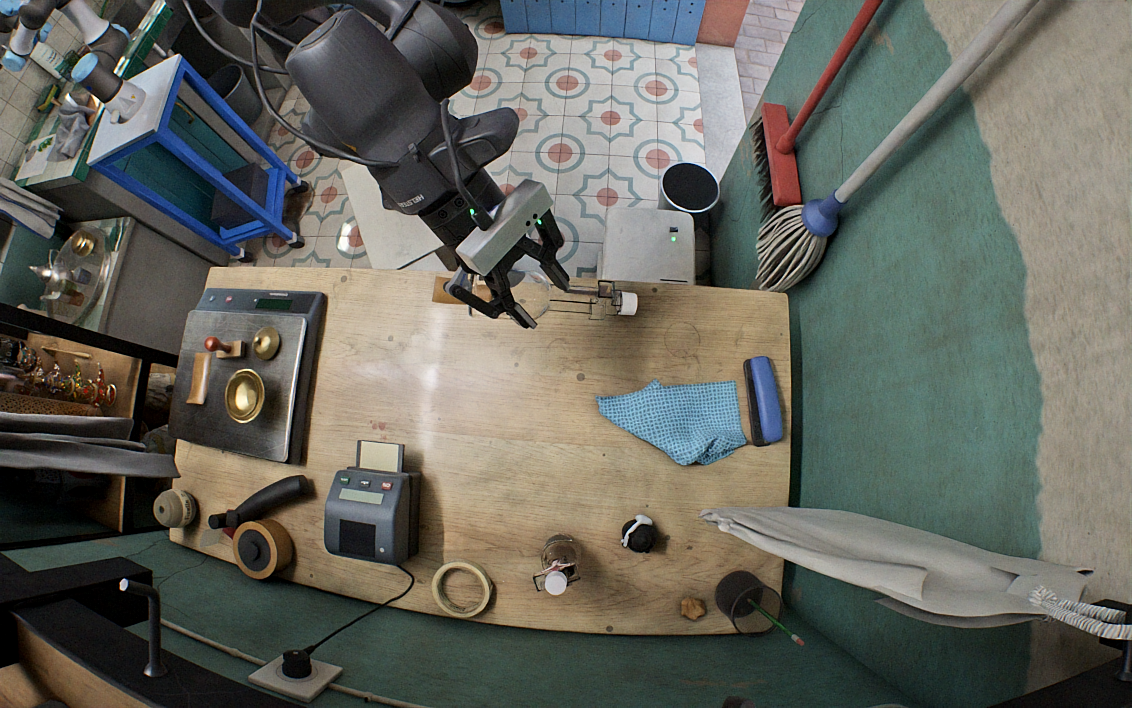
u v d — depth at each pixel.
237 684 0.112
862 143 0.634
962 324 0.421
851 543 0.324
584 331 0.774
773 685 0.470
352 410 0.751
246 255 1.673
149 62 1.098
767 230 0.885
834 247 0.746
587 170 1.771
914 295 0.516
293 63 0.281
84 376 0.717
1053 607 0.128
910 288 0.525
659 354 0.761
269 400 0.702
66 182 0.926
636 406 0.733
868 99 0.602
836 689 0.436
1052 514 0.266
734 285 1.361
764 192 0.949
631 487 0.712
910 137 0.506
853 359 0.669
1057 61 0.253
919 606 0.165
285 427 0.691
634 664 0.555
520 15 1.851
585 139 1.808
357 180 1.036
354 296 0.800
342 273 0.812
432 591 0.655
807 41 0.796
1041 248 0.304
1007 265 0.350
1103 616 0.108
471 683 0.470
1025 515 0.297
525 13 1.838
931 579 0.224
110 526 0.639
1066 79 0.248
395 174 0.345
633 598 0.668
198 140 1.440
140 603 0.159
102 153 0.885
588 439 0.732
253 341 0.710
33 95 0.939
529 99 1.868
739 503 0.699
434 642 0.573
